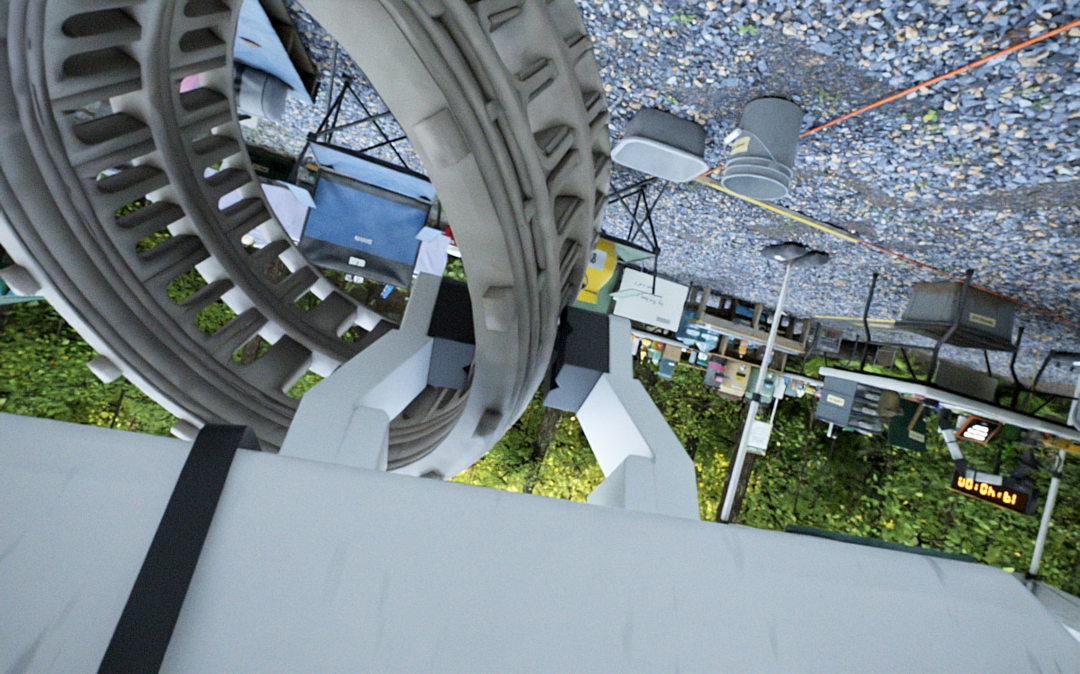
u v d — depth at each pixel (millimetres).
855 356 7057
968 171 1827
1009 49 1209
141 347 133
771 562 80
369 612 61
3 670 51
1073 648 84
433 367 106
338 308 179
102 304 126
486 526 71
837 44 1354
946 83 1396
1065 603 4042
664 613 71
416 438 130
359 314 186
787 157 1679
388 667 59
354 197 2592
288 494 67
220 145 150
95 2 98
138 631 53
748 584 76
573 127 98
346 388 85
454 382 110
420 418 138
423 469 118
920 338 5577
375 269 2681
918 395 2788
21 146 104
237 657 56
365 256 2668
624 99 1986
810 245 3238
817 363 10303
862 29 1276
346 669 58
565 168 94
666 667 67
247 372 151
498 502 74
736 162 1715
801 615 76
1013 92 1365
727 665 69
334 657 58
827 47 1382
